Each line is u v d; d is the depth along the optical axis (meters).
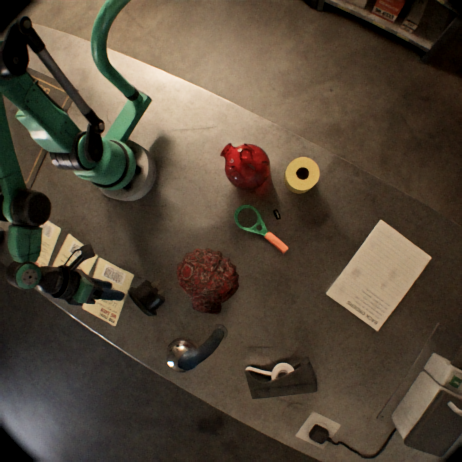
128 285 0.669
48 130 0.374
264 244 0.634
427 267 0.595
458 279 0.587
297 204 0.625
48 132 0.375
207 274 0.616
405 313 0.601
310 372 0.570
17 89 0.307
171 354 0.615
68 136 0.413
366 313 0.602
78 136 0.431
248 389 0.641
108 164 0.503
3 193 0.344
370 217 0.608
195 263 0.627
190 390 0.656
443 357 0.587
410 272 0.591
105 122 0.674
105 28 0.372
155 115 0.659
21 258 0.356
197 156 0.649
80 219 0.683
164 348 0.662
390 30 1.387
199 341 0.652
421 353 0.593
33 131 0.374
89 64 0.679
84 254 0.430
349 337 0.615
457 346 0.583
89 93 0.679
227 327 0.645
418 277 0.597
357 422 0.613
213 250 0.647
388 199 0.603
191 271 0.624
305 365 0.576
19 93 0.311
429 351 0.591
